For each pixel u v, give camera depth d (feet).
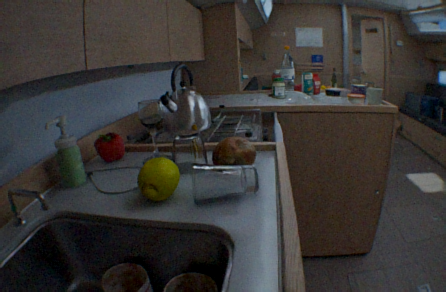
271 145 2.226
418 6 7.808
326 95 5.285
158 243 1.354
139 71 3.930
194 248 1.328
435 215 5.451
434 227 5.012
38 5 1.150
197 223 1.313
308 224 4.622
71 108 2.416
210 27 5.540
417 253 4.383
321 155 4.160
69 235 1.456
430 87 10.940
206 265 1.347
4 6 0.878
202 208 1.441
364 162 4.092
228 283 0.922
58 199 1.569
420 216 5.597
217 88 5.994
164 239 1.340
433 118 9.515
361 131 3.932
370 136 3.935
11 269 0.954
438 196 6.273
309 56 12.128
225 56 5.723
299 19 11.579
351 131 3.957
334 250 4.753
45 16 1.256
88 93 2.697
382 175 4.119
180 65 3.044
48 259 1.321
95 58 1.947
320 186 4.342
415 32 9.918
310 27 11.603
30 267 1.127
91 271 1.529
